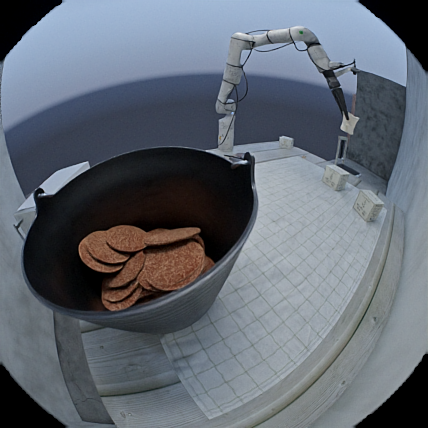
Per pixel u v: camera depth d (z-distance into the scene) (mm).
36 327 450
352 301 240
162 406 117
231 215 259
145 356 195
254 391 143
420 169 355
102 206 309
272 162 847
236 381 163
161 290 216
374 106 2315
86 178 266
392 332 119
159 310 87
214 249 345
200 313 196
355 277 286
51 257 158
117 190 326
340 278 295
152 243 272
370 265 301
